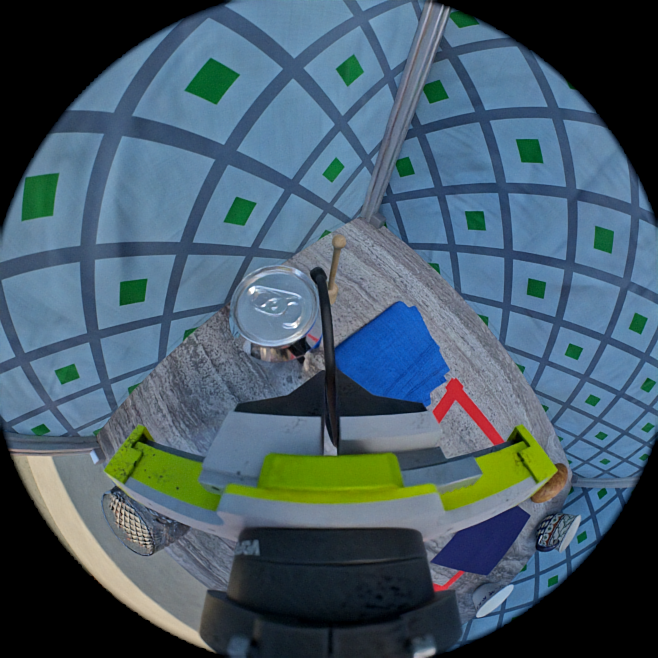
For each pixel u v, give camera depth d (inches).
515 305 8.69
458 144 5.72
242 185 5.41
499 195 6.03
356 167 8.35
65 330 2.98
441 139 6.08
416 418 2.85
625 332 2.91
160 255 4.97
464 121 4.65
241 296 4.85
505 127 3.59
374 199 10.86
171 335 7.93
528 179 4.45
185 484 1.97
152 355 7.59
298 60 2.42
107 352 5.09
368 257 11.65
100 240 2.89
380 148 7.98
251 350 4.74
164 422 7.50
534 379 9.69
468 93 3.43
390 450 2.68
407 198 9.97
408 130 6.76
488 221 7.32
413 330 9.78
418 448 2.70
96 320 4.05
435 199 8.75
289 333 4.69
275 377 8.96
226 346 9.13
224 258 7.43
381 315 9.89
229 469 2.00
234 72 2.01
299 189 7.35
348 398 3.64
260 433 2.61
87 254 2.74
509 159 4.52
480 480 2.00
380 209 11.97
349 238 11.98
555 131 2.00
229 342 9.21
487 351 10.62
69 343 3.28
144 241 4.16
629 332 2.66
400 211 10.98
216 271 7.61
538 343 8.40
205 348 8.96
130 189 2.77
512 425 9.22
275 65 2.33
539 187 4.27
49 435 2.67
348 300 10.57
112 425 6.72
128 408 7.29
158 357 8.05
